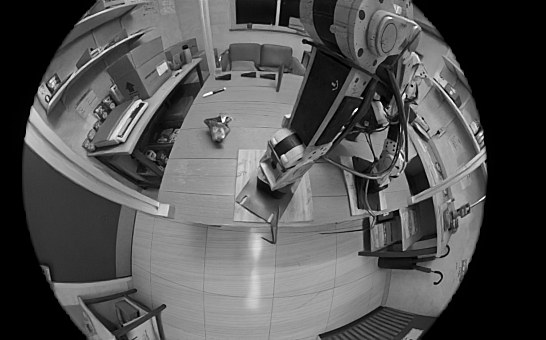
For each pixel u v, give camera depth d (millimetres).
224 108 526
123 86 440
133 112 462
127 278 636
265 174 290
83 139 366
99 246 455
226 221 336
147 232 962
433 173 302
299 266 908
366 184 309
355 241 971
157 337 308
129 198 206
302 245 988
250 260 935
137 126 478
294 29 1084
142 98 576
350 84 83
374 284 714
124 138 418
